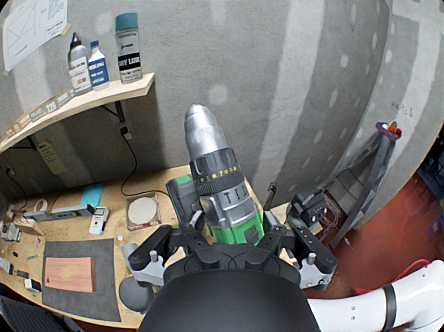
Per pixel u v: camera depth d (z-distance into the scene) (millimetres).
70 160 486
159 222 502
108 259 364
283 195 1447
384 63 672
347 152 1409
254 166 966
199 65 476
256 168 988
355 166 1323
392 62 584
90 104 241
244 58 504
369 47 550
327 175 1596
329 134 1037
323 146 1118
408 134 652
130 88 278
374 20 382
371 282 766
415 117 543
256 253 78
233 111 655
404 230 1104
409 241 935
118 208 532
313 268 72
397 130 679
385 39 493
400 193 1688
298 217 1169
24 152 301
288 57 540
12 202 300
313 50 534
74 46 197
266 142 856
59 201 475
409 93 537
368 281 789
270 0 344
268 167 1027
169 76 467
